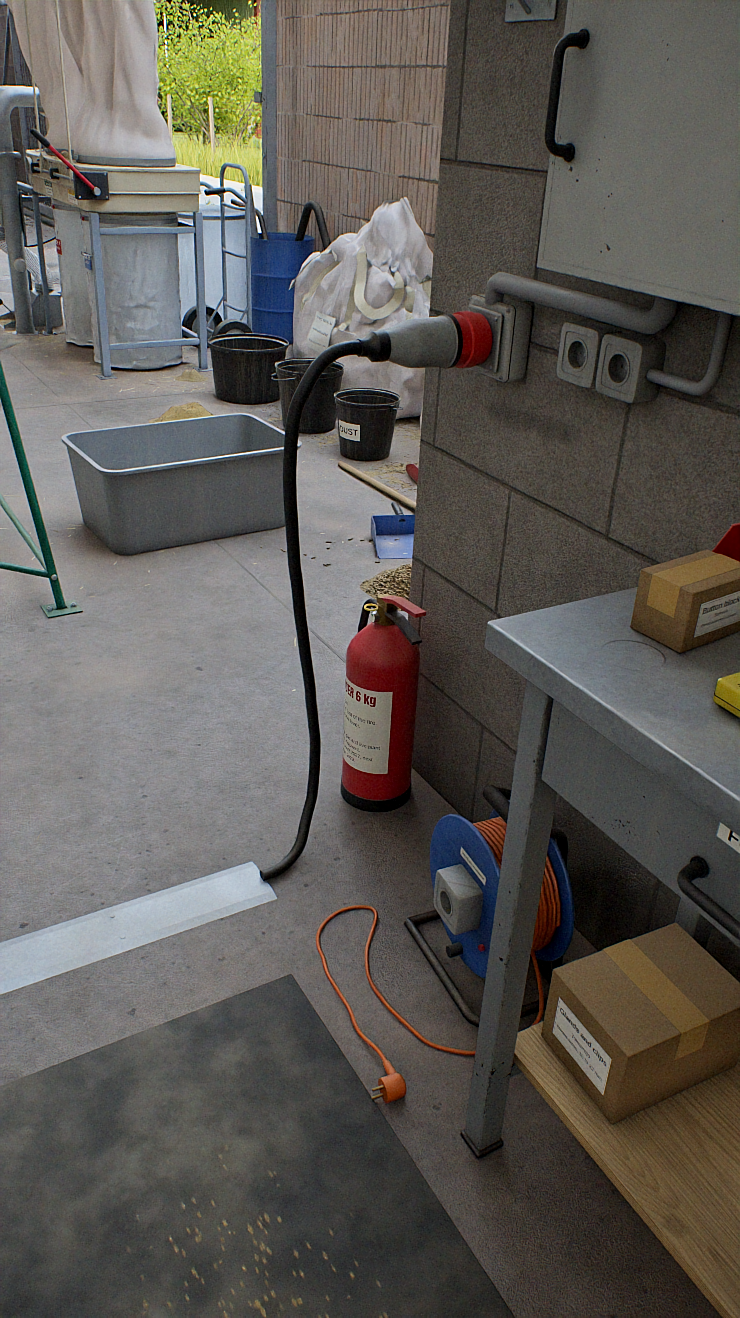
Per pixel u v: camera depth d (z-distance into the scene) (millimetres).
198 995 1702
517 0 1474
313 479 4044
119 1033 1626
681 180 1112
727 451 1347
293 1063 1585
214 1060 1583
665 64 1099
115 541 3268
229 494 3382
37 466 4022
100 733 2379
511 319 1608
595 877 1798
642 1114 1323
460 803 2159
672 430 1423
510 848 1213
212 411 4841
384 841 2081
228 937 1823
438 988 1741
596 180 1221
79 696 2519
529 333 1638
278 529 3558
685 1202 1218
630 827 1017
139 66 4788
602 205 1221
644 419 1465
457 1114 1525
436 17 4805
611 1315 1280
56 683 2568
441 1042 1641
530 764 1140
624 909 1744
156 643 2780
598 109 1195
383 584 3131
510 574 1830
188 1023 1644
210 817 2122
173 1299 1267
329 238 6114
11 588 3039
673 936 1430
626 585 1571
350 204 5825
